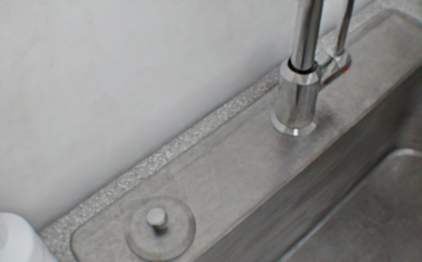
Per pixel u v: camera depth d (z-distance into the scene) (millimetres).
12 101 324
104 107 397
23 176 376
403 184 629
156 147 489
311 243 581
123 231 417
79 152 409
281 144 473
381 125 561
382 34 580
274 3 481
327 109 500
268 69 555
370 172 641
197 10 405
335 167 522
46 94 343
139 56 390
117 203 434
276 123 482
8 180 366
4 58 298
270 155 464
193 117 504
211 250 412
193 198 436
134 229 410
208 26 429
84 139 404
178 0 382
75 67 348
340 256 567
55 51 325
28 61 314
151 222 393
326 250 573
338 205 613
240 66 508
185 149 477
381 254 564
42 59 321
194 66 451
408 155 661
